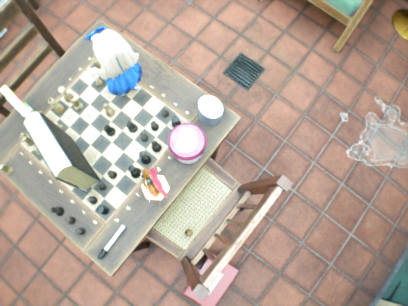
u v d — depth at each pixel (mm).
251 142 1897
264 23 2093
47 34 1281
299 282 1710
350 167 1866
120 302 1678
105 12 2110
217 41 2055
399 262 1705
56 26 2087
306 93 1975
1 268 1704
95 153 1110
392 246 1754
